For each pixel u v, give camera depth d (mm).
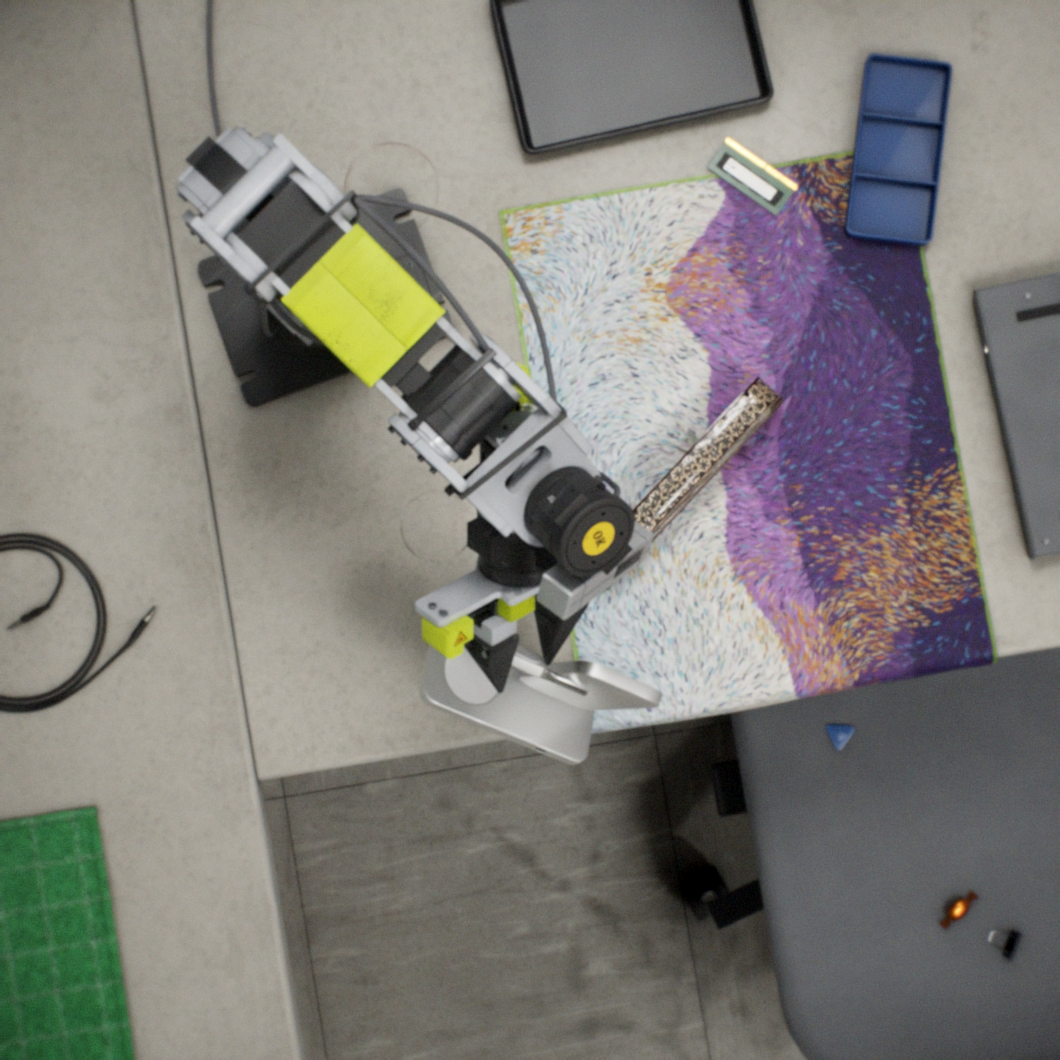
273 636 1543
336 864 2270
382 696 1539
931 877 1804
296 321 1373
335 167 1561
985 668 1811
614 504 1175
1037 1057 1795
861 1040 1796
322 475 1549
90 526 1551
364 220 1549
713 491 1542
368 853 2269
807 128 1556
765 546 1539
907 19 1558
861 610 1534
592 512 1168
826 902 1802
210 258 1550
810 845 1805
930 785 1809
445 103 1562
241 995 1530
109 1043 1526
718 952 2256
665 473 1543
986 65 1555
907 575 1535
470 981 2260
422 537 1545
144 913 1534
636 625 1537
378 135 1562
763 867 1815
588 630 1538
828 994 1798
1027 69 1554
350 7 1568
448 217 1172
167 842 1537
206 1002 1530
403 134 1562
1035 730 1809
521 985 2258
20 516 1552
